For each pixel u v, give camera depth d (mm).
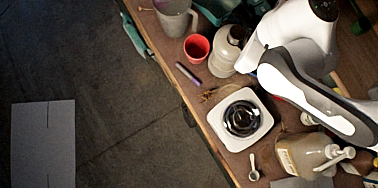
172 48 912
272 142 876
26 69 1780
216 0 946
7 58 1787
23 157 1675
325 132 837
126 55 1830
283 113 894
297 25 379
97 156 1711
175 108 1786
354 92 551
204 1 944
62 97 1761
